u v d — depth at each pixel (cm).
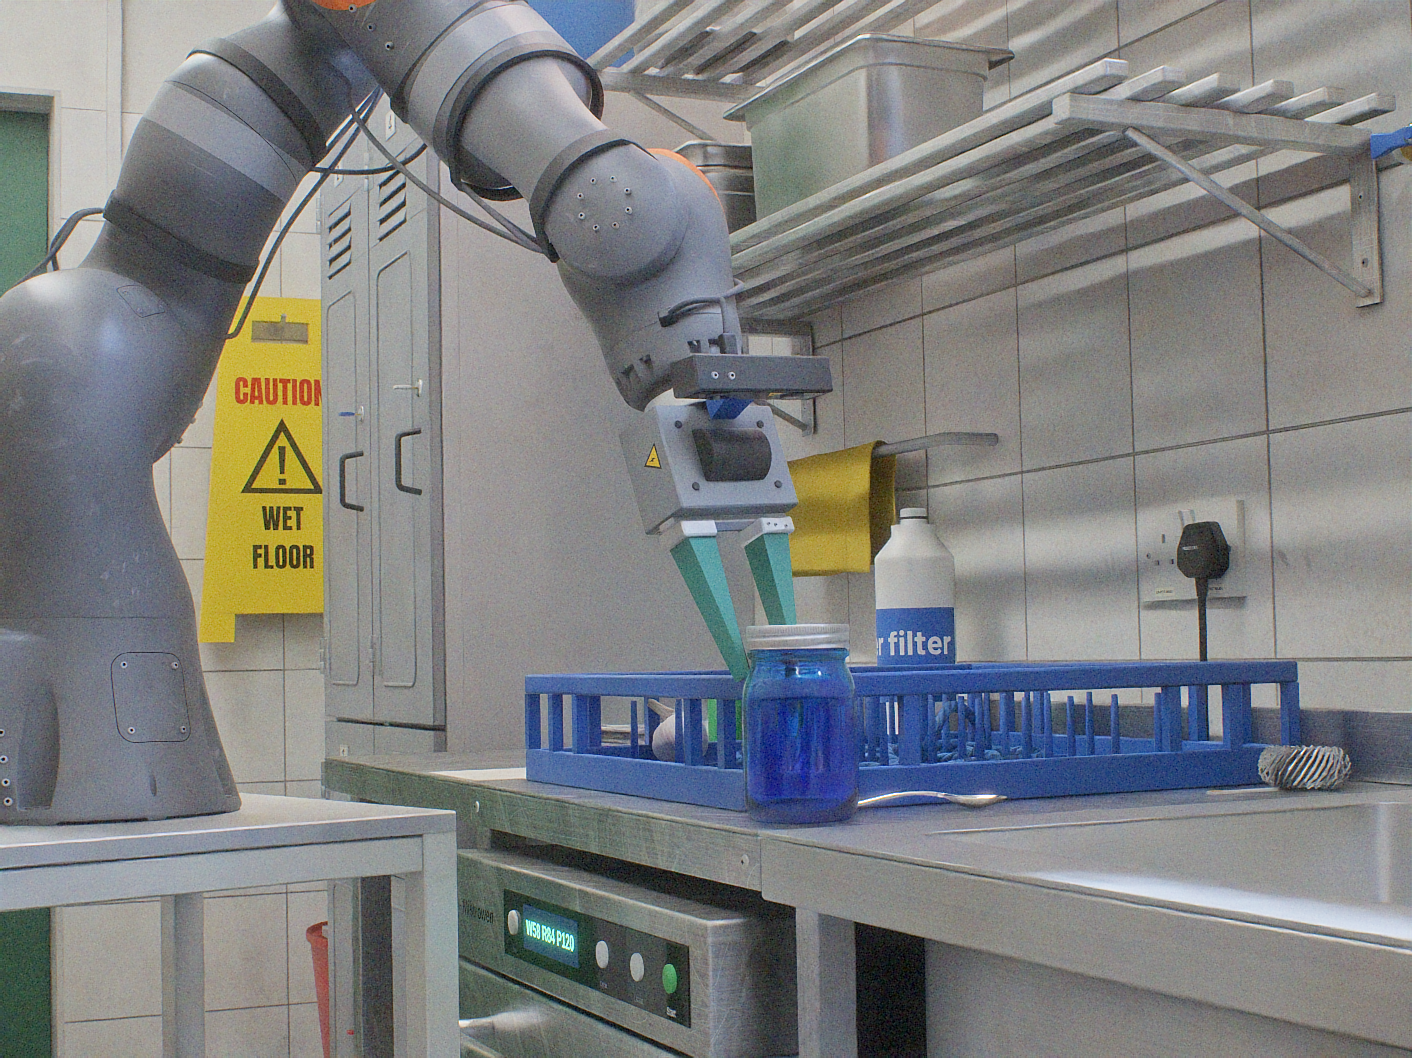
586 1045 155.3
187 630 164.8
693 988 136.5
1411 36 162.4
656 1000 142.1
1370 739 164.0
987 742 189.8
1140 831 136.8
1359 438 168.1
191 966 192.0
